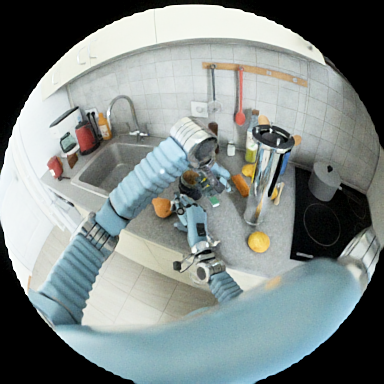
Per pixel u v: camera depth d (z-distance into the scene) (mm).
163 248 792
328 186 596
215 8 185
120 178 1123
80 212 1049
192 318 73
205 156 332
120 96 767
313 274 68
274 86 600
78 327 70
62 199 1028
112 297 1270
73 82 895
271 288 77
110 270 1449
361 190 679
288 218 637
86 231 297
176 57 647
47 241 1646
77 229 288
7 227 852
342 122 524
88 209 750
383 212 373
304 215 629
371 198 580
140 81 812
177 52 621
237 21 228
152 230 654
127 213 329
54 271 169
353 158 606
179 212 550
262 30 227
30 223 1368
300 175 777
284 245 567
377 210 473
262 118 642
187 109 874
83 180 958
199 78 712
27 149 784
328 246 520
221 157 902
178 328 60
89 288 208
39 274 1301
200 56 612
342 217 589
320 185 628
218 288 441
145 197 336
